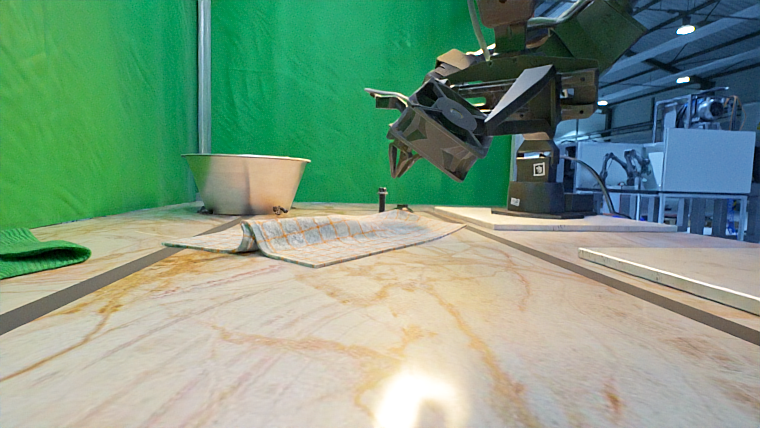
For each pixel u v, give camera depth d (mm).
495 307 257
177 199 1055
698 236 676
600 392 155
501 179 1397
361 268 358
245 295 267
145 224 619
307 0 1247
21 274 300
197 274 320
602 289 310
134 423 128
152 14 889
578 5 348
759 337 218
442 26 1321
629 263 366
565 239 589
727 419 140
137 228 572
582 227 699
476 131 264
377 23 1284
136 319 218
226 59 1228
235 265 356
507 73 321
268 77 1249
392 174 786
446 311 247
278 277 318
